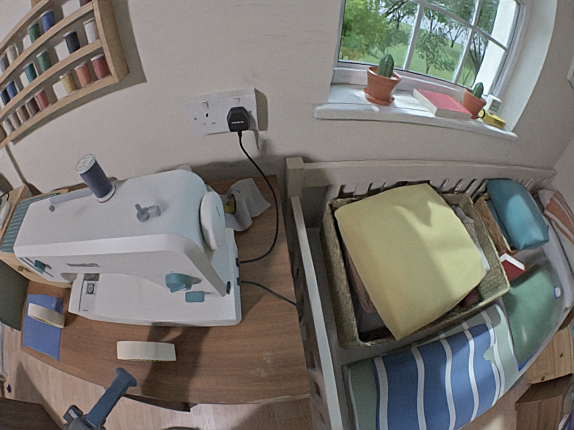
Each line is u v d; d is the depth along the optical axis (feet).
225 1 0.883
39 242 0.612
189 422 2.421
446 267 1.417
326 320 2.020
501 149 2.114
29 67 0.573
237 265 1.437
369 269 1.526
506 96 1.718
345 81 1.809
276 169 2.123
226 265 1.235
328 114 1.559
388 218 1.646
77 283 1.149
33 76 0.653
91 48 0.736
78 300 1.080
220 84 1.359
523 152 2.165
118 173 1.799
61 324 1.042
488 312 1.762
